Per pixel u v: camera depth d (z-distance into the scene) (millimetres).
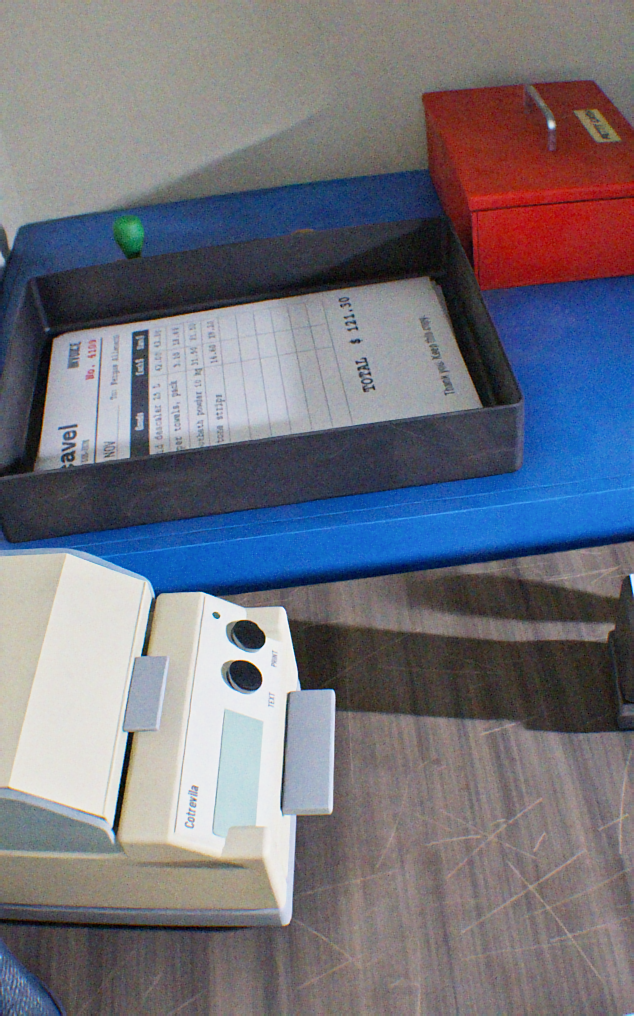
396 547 659
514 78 961
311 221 931
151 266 807
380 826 458
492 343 692
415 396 715
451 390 716
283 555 656
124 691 410
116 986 410
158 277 814
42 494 634
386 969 407
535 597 546
